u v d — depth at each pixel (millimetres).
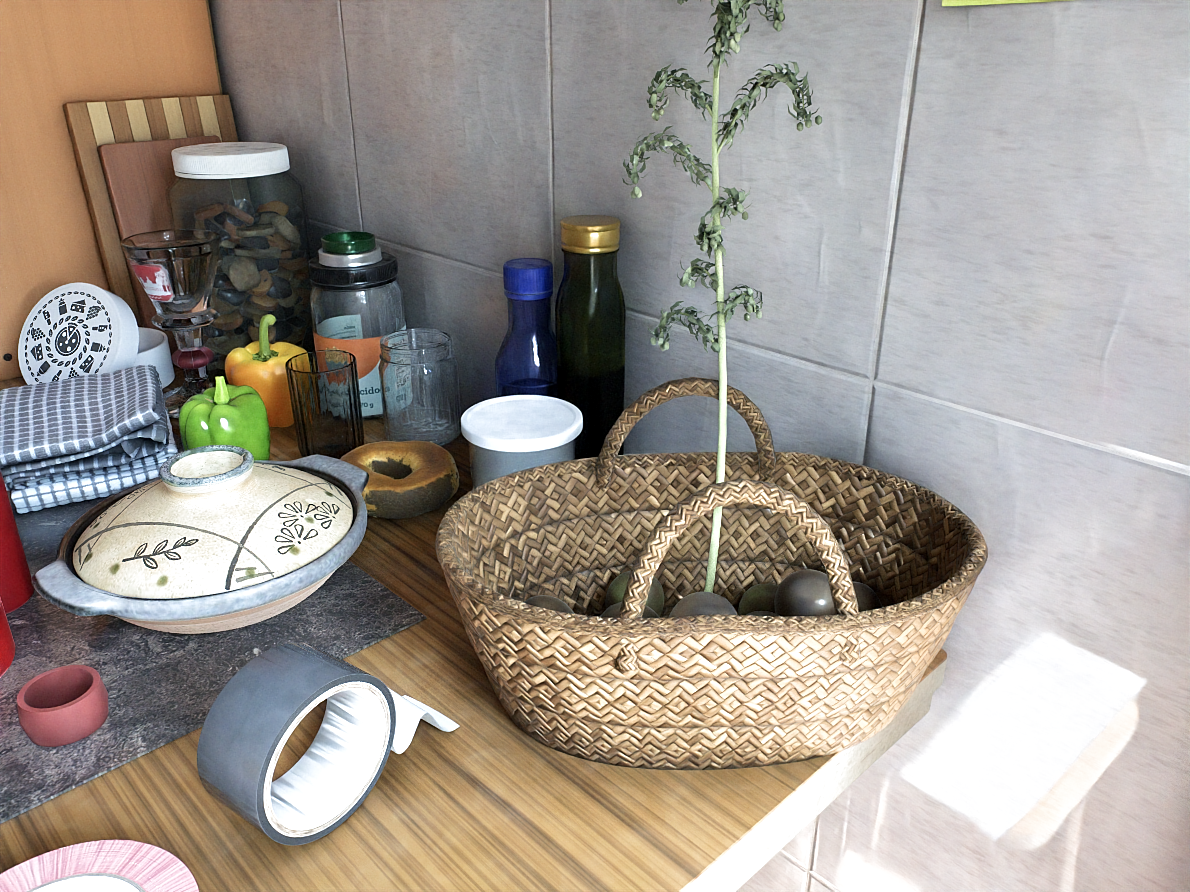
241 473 675
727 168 688
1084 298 535
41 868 443
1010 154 542
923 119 572
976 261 574
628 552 683
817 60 612
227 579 630
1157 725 575
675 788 540
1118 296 522
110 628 678
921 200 588
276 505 683
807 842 834
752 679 508
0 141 1075
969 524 580
